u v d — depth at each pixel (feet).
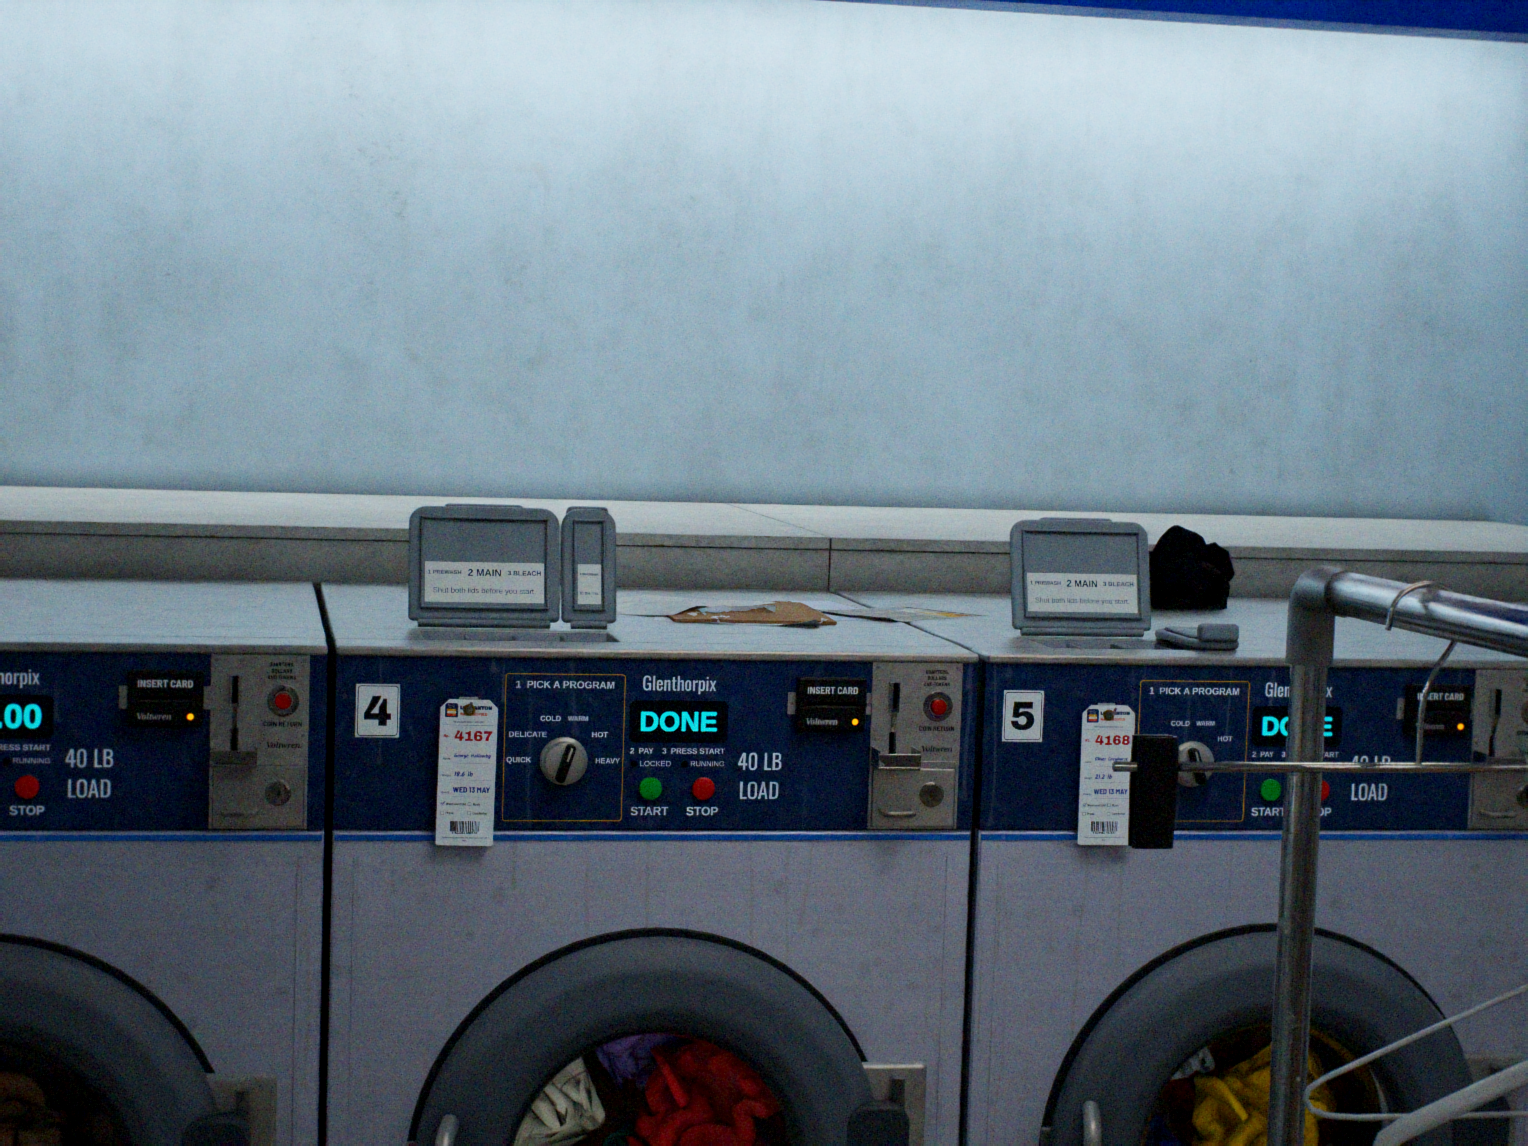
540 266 15.739
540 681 9.990
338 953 9.936
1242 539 14.060
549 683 10.000
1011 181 16.236
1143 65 16.331
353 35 15.422
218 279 15.395
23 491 14.757
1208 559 12.753
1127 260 16.418
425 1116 9.949
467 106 15.579
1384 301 16.759
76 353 15.280
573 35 15.660
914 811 10.226
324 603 11.708
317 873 9.896
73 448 15.322
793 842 10.232
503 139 15.635
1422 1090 10.623
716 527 13.565
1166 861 10.526
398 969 9.984
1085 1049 10.449
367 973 9.963
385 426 15.648
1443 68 16.701
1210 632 10.674
